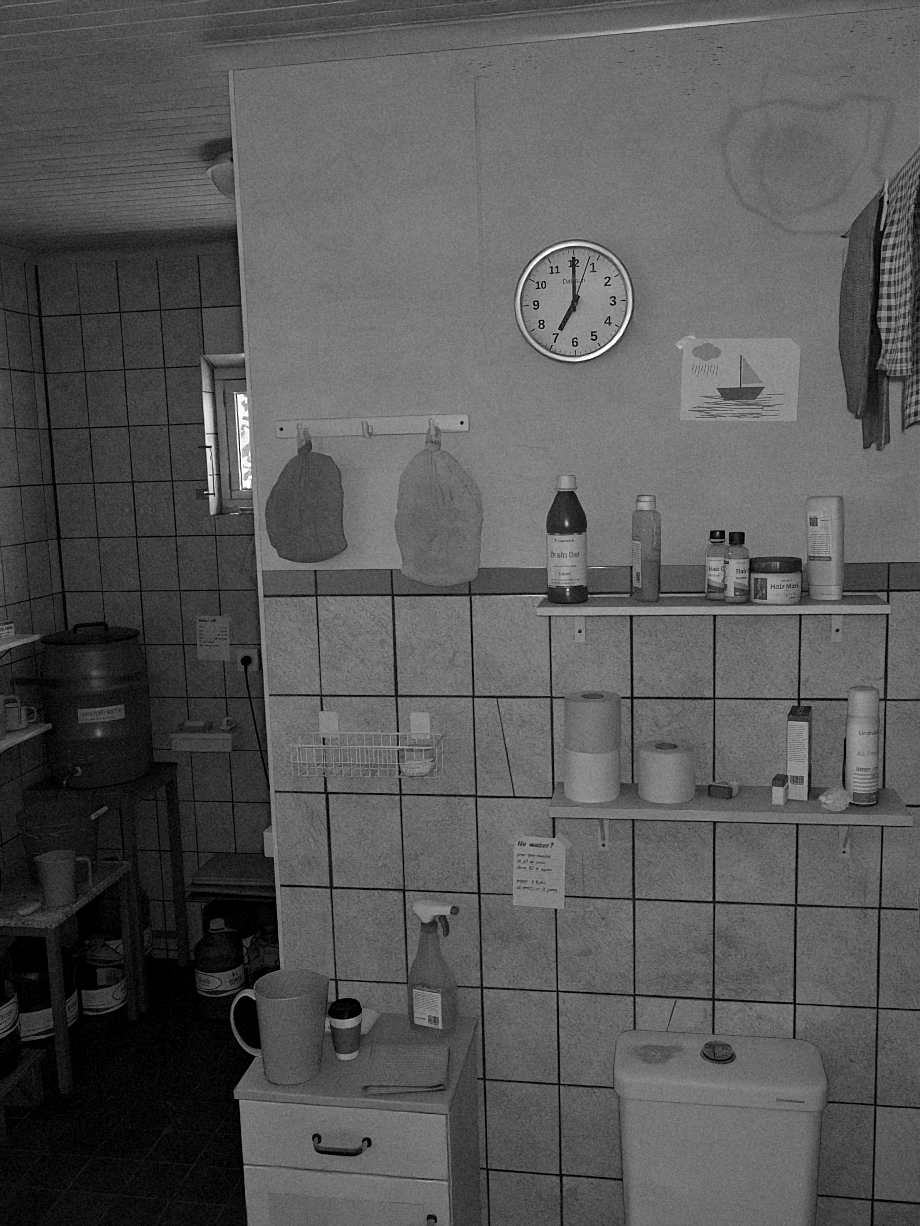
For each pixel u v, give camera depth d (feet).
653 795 6.940
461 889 7.687
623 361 6.977
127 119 8.452
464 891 7.685
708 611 6.664
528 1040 7.771
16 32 6.700
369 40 6.879
